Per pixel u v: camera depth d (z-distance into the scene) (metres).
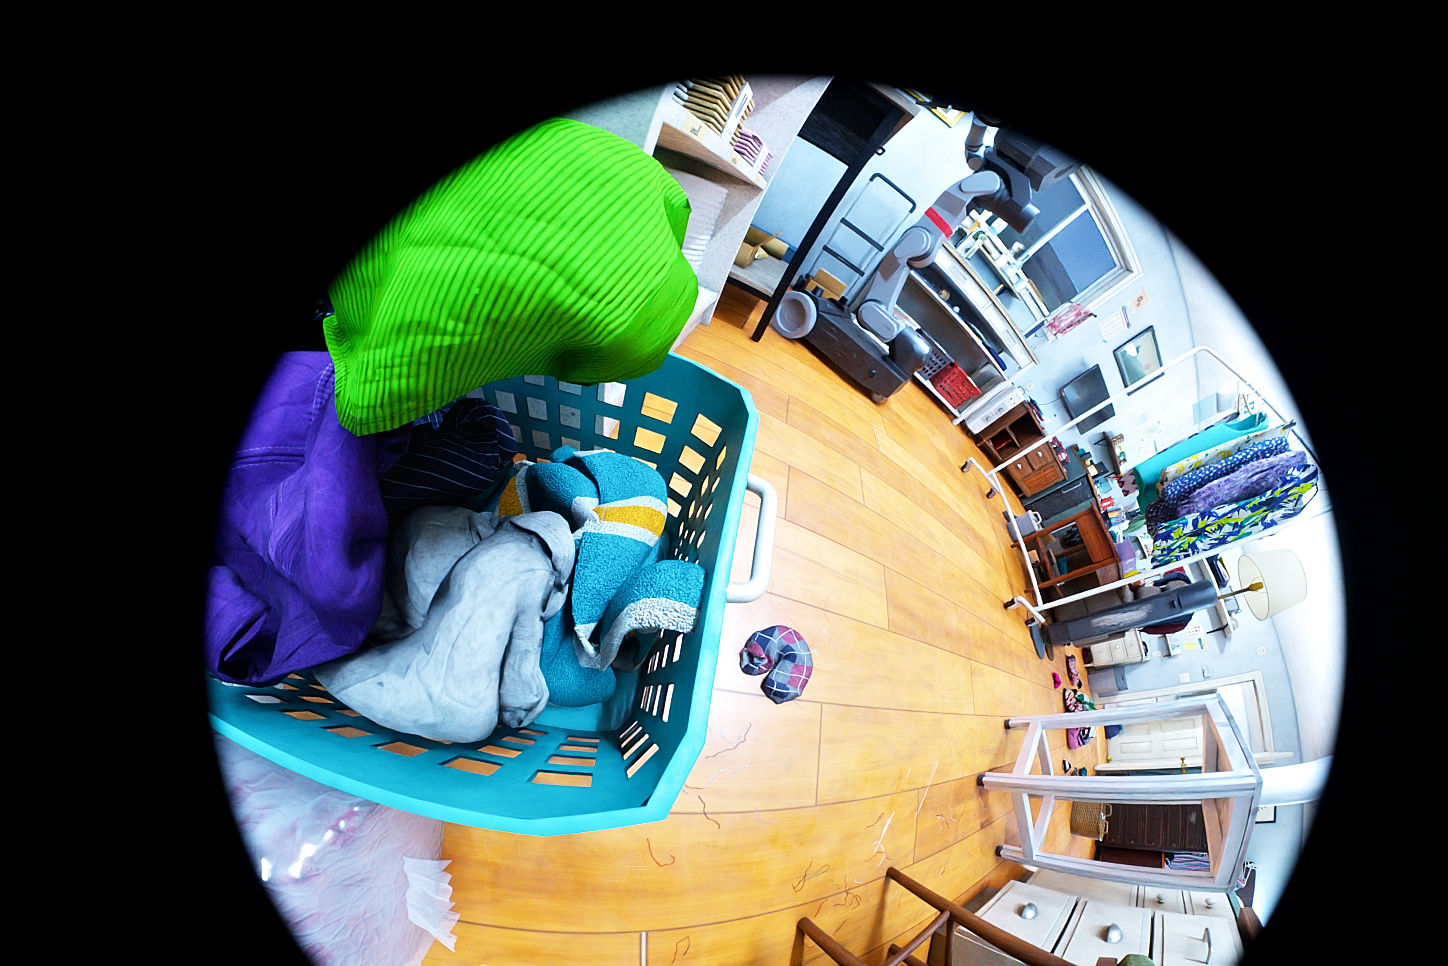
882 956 0.421
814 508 0.639
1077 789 0.464
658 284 0.065
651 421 0.273
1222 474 0.331
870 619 0.631
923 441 1.258
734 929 0.327
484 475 0.166
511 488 0.209
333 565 0.051
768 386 0.714
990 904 0.514
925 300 1.294
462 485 0.151
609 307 0.059
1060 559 1.386
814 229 0.407
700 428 0.540
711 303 0.572
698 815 0.360
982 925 0.279
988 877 0.665
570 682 0.245
